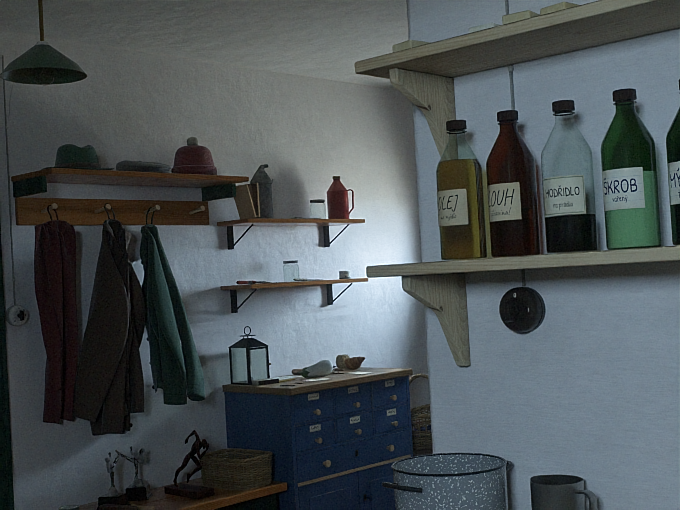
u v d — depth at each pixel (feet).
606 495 5.770
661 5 4.901
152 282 14.058
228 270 15.806
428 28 6.569
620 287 5.683
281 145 16.787
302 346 16.875
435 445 6.606
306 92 17.285
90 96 14.165
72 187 13.875
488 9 6.248
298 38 14.600
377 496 15.815
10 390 13.044
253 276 16.175
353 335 17.792
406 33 14.665
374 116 18.532
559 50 5.796
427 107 6.216
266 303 16.345
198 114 15.549
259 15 13.222
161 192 14.958
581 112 5.826
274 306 16.468
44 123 13.619
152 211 14.499
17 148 13.309
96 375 13.436
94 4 12.286
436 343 6.580
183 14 12.965
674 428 5.483
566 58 5.885
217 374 15.529
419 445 17.212
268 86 16.649
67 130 13.868
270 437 14.889
